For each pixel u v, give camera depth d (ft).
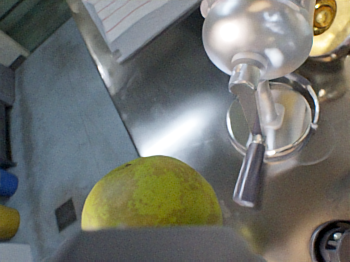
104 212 0.273
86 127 6.184
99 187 0.301
